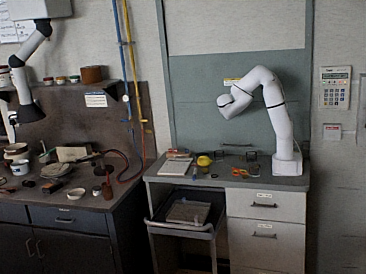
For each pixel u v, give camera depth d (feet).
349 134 6.091
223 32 6.172
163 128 7.211
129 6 6.550
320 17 5.614
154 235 6.857
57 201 6.111
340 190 6.483
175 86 6.745
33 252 6.857
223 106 5.758
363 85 5.441
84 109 7.606
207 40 6.309
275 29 5.887
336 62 5.765
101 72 6.966
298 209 5.630
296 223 5.740
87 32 7.008
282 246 5.958
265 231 5.962
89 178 6.865
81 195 6.120
